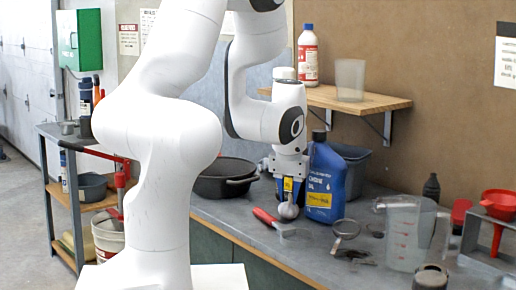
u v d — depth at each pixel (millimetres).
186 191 877
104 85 3533
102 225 2761
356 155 1562
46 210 3204
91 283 946
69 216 3923
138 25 2967
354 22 1633
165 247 893
